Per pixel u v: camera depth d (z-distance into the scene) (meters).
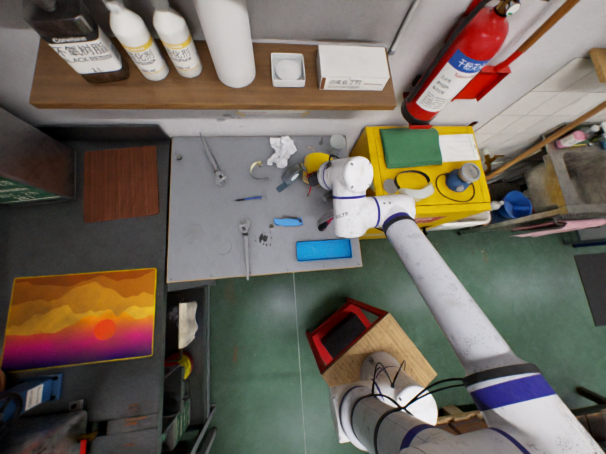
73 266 0.921
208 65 0.638
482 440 0.303
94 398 0.841
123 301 0.912
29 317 0.867
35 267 0.906
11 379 0.826
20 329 0.856
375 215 0.649
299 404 1.614
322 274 1.815
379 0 0.596
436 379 1.747
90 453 0.807
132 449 0.822
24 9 0.445
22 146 0.790
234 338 1.654
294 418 1.593
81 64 0.537
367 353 1.041
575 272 2.062
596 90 0.998
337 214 0.659
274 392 1.612
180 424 1.264
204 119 0.988
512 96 1.001
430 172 1.084
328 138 1.163
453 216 1.177
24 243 0.919
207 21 0.471
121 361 0.873
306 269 1.018
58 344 0.859
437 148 1.091
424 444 0.315
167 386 1.079
